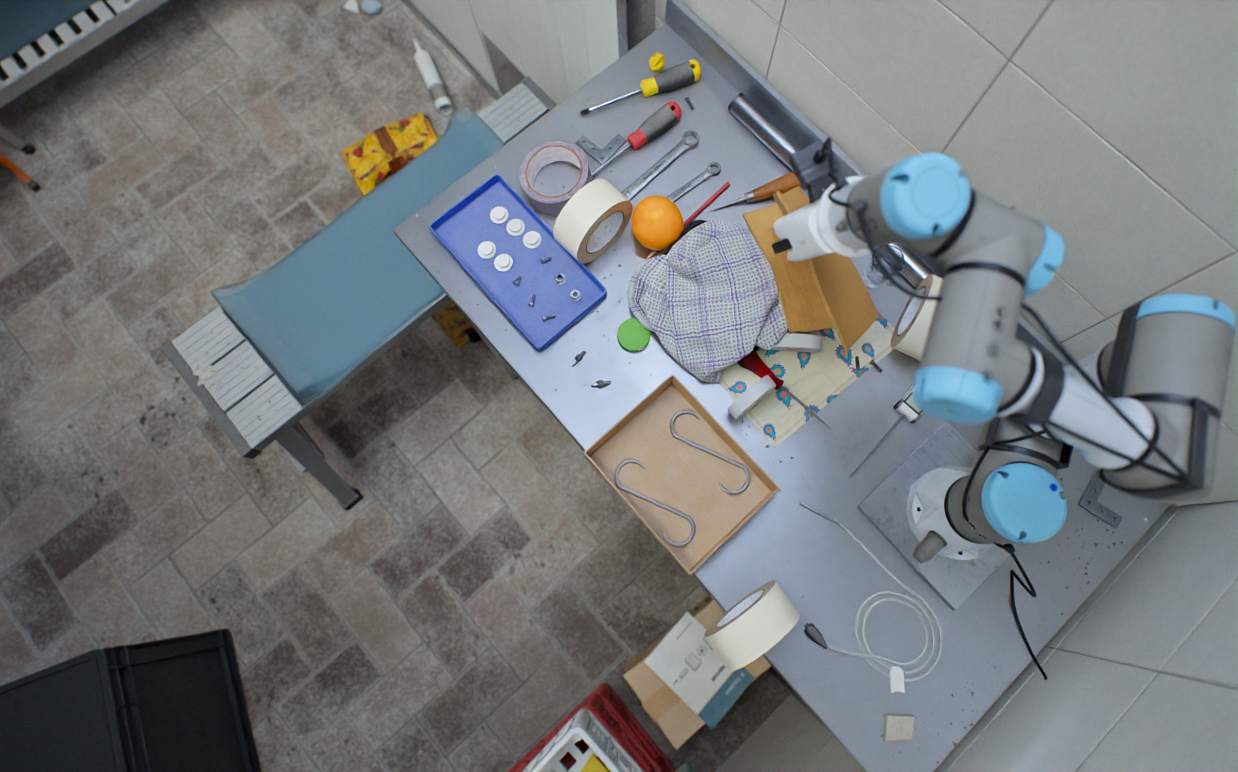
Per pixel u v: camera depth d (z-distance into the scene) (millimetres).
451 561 1773
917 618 943
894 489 976
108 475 1818
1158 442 553
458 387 1890
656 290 1000
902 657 930
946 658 930
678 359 1012
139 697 1378
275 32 2175
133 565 1761
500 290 1054
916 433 1008
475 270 1062
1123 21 628
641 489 980
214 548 1774
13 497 1801
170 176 2042
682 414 1008
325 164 2059
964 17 752
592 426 1005
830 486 987
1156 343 597
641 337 1028
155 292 1949
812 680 921
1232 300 731
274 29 2177
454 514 1803
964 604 948
